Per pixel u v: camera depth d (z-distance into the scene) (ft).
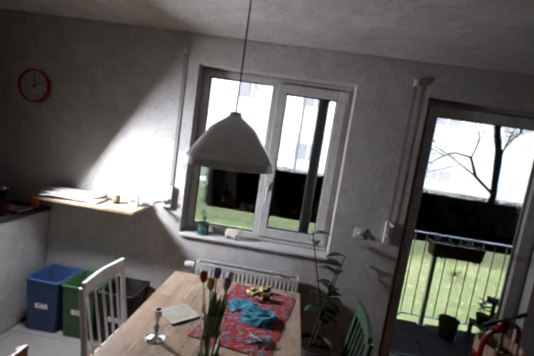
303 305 8.761
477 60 7.226
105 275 6.035
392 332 8.859
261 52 8.180
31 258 8.716
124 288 6.599
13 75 8.808
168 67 8.422
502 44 6.149
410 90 7.964
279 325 5.774
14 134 8.979
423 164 8.338
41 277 8.771
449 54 7.108
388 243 8.290
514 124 8.051
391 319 8.824
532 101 7.751
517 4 4.659
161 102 8.531
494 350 7.017
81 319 5.376
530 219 8.248
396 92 7.997
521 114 8.075
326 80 8.112
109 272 6.143
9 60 8.774
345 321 8.705
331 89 8.551
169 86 8.470
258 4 5.972
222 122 4.139
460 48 6.664
